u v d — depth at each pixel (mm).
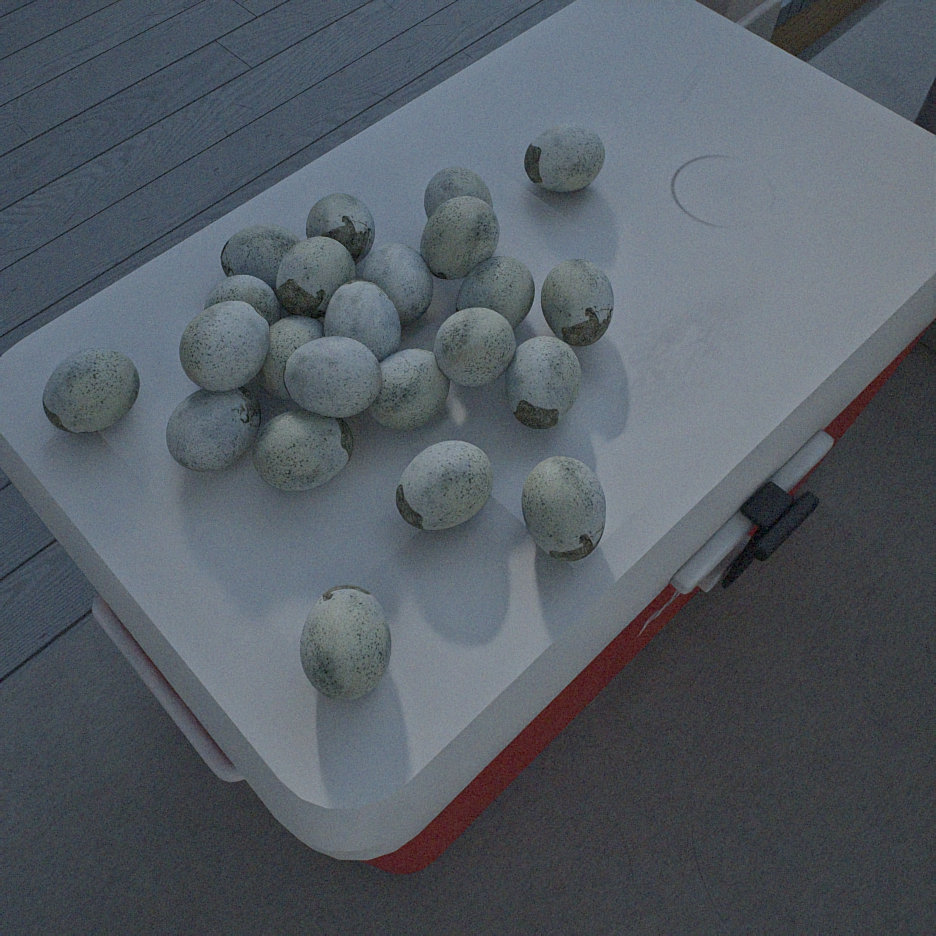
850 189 569
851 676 804
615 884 718
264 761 393
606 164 581
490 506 454
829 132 596
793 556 863
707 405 486
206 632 421
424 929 702
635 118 603
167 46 1260
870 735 777
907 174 576
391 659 414
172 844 733
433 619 424
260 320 443
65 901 712
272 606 427
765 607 837
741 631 825
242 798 751
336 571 436
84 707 790
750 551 515
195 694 416
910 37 1269
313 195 567
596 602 431
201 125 1176
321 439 433
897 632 825
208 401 439
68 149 1153
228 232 551
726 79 624
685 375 496
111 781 758
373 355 438
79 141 1161
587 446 472
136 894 715
